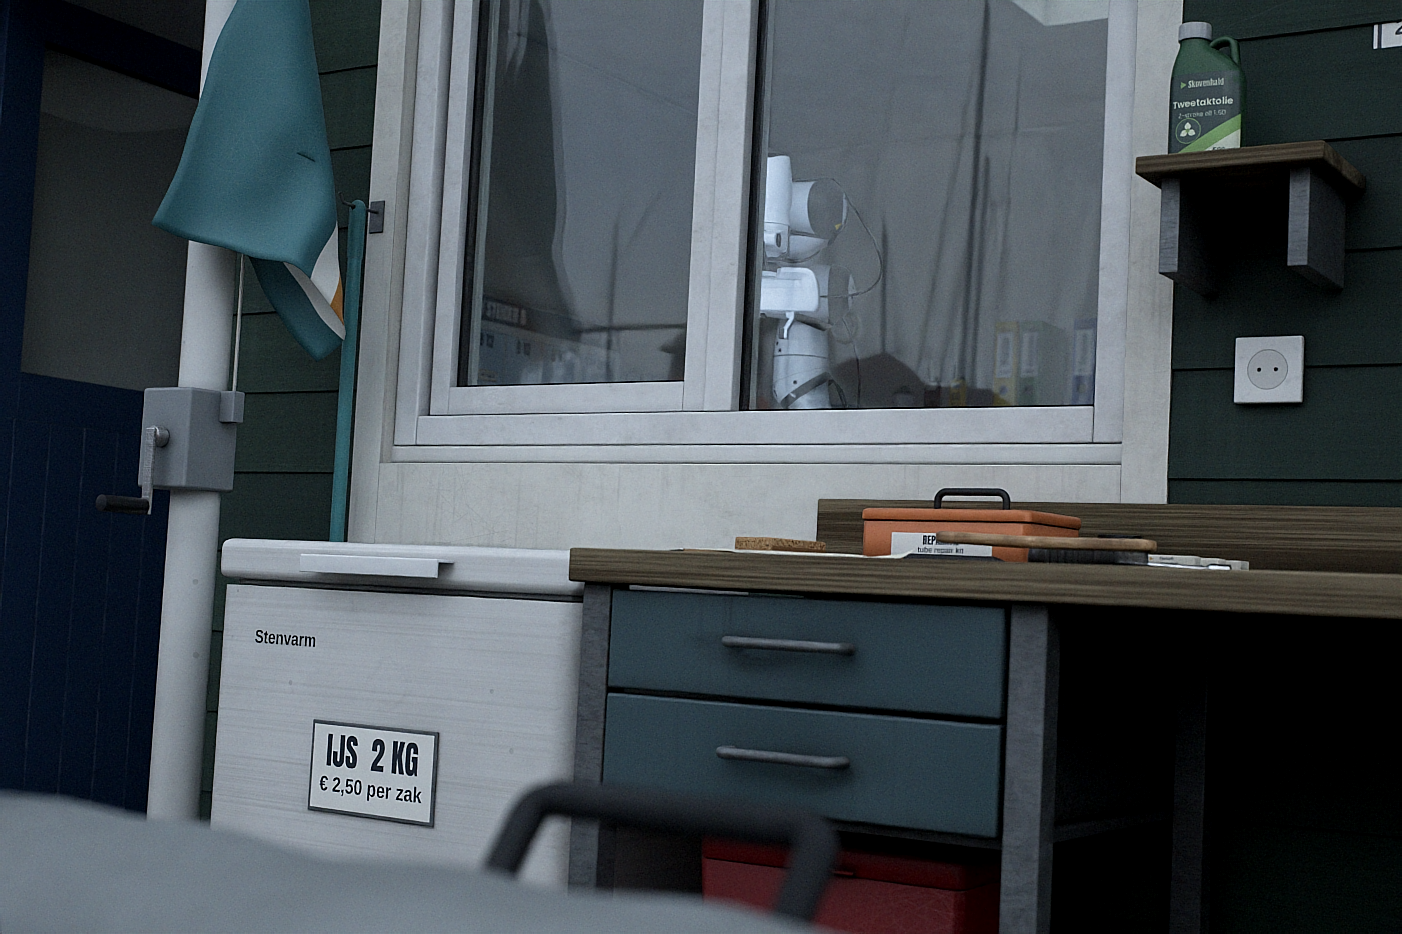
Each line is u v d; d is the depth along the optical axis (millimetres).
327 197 2972
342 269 3258
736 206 2854
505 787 2346
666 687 2125
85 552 4329
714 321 2858
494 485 3028
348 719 2499
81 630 4320
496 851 833
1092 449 2511
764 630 2062
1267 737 2330
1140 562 2030
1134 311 2467
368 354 3203
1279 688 2324
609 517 2899
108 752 4391
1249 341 2370
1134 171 2484
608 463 2947
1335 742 2285
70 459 4290
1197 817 2311
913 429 2659
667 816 808
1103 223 2530
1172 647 2403
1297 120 2374
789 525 2723
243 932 662
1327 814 2280
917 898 2032
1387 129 2312
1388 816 2241
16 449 4162
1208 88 2316
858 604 2001
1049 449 2544
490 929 641
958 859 2029
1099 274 2528
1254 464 2365
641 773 2133
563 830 2305
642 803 816
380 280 3203
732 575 2074
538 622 2341
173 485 2947
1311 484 2328
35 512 4207
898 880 2045
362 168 3255
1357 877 2257
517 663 2353
